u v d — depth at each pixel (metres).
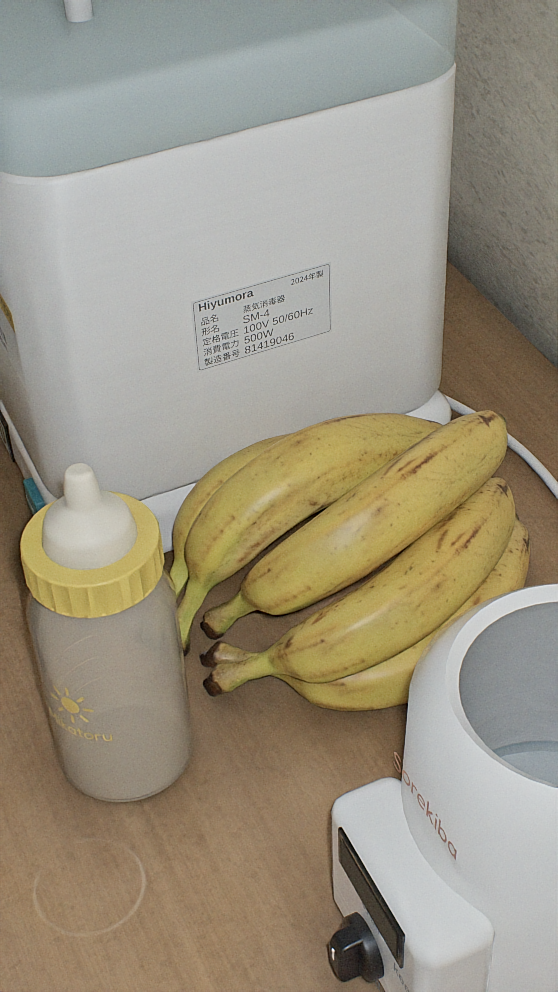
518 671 0.573
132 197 0.603
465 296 0.921
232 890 0.607
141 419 0.678
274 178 0.627
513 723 0.597
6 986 0.578
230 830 0.629
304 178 0.634
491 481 0.696
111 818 0.636
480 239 0.927
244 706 0.680
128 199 0.603
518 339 0.885
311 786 0.645
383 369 0.725
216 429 0.702
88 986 0.577
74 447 0.679
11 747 0.667
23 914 0.602
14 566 0.755
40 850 0.625
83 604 0.558
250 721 0.673
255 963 0.582
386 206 0.663
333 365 0.709
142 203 0.607
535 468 0.791
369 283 0.687
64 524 0.555
